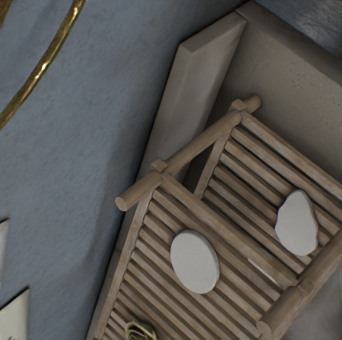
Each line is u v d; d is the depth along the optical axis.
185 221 0.592
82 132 0.563
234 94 0.697
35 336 0.821
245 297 0.596
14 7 0.389
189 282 0.623
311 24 0.545
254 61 0.660
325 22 0.535
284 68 0.640
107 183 0.683
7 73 0.425
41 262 0.679
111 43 0.505
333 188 0.627
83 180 0.629
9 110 0.369
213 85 0.681
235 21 0.634
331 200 0.638
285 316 0.527
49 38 0.437
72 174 0.601
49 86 0.475
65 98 0.504
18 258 0.627
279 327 0.580
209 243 0.583
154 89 0.624
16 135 0.482
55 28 0.435
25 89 0.369
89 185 0.649
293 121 0.665
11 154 0.494
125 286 0.715
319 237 0.669
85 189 0.647
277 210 0.696
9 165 0.502
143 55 0.560
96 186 0.665
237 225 0.795
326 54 0.635
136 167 0.719
